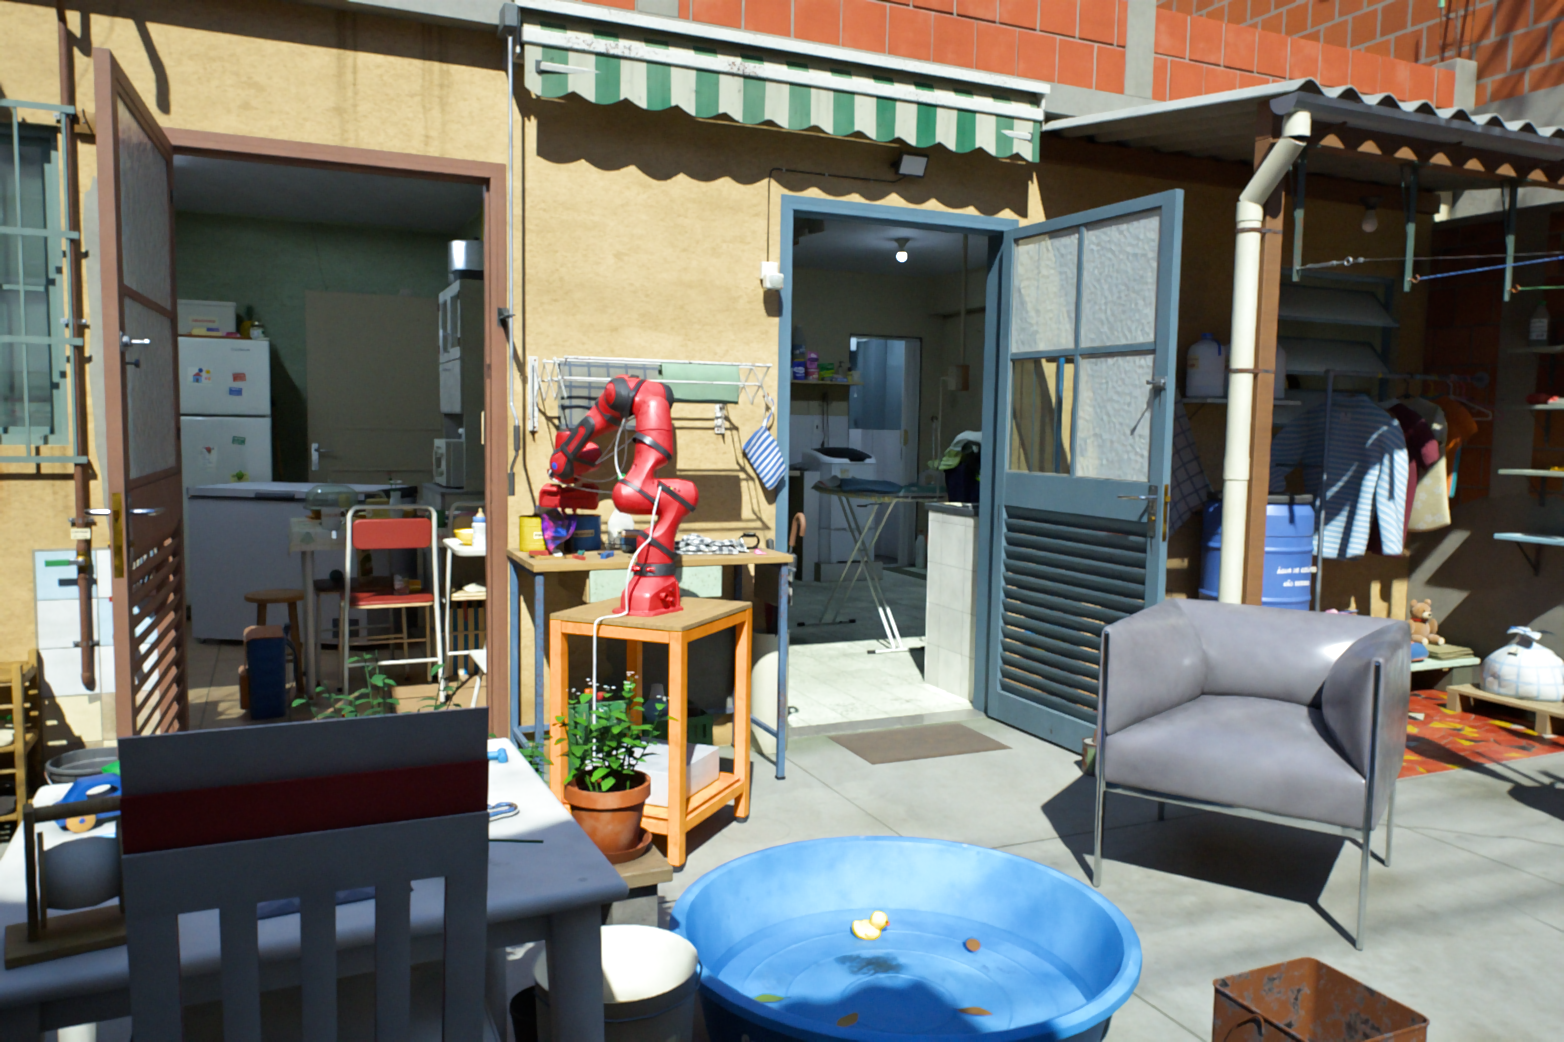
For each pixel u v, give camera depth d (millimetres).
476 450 5805
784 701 3991
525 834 1531
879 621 7269
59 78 3357
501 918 1312
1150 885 3146
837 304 9649
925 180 4585
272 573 6078
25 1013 1136
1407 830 3620
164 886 1042
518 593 4048
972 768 4189
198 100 3511
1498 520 5520
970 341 9695
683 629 3117
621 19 3857
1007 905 2729
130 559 2679
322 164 3696
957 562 5285
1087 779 4083
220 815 1055
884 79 4331
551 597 4098
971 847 2813
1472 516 5639
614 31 3901
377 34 3702
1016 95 4593
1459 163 4011
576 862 1438
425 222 7590
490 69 3855
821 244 8230
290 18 3596
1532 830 3637
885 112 4311
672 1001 1923
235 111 3555
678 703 3126
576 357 3560
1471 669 5569
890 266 9304
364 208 7111
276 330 7528
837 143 4409
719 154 4217
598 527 3997
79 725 3516
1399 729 3069
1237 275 3677
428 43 3768
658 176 4130
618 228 4086
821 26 4255
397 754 1118
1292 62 5231
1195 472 5184
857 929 2668
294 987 1431
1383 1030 1867
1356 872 3264
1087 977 2471
